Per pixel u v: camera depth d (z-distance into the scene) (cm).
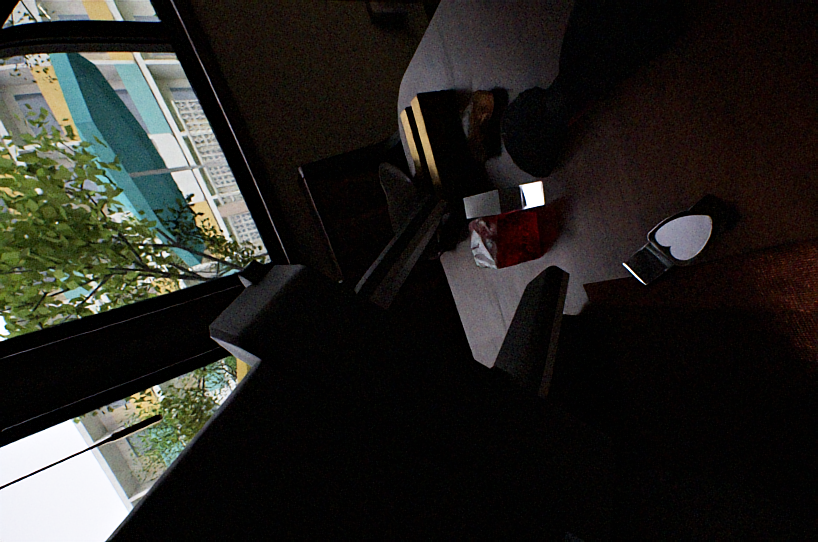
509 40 23.8
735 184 16.1
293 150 95.1
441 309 99.0
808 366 16.4
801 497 19.1
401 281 11.6
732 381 19.5
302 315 7.0
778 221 15.3
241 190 97.8
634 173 19.7
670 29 15.5
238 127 86.2
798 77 13.4
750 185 15.6
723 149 16.0
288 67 94.2
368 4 102.2
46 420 81.0
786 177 14.6
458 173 33.8
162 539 5.1
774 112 14.3
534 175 25.1
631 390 26.1
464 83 29.4
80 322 83.0
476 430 6.9
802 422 17.6
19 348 78.8
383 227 90.8
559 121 20.7
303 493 5.8
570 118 20.8
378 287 9.0
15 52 80.9
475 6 25.3
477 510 6.5
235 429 5.9
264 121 91.6
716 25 14.8
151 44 90.3
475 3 25.2
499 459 6.8
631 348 24.5
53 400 73.4
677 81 16.5
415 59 34.5
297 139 95.5
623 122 19.2
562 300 11.3
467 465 6.6
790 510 17.9
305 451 6.1
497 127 27.9
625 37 16.3
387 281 9.2
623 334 24.7
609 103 19.5
